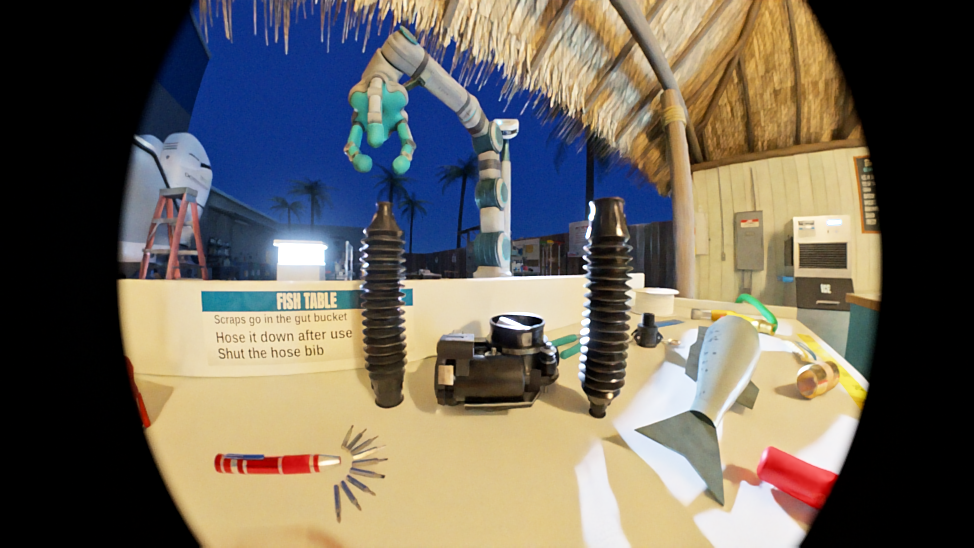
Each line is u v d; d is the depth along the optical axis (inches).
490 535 3.43
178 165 43.62
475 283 14.53
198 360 5.20
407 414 7.40
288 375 8.16
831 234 35.69
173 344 4.34
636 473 4.59
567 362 12.51
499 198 29.17
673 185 57.24
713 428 4.81
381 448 5.54
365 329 7.58
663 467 4.53
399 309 8.18
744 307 19.74
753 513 2.17
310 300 8.91
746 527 2.00
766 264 71.88
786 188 60.66
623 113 79.51
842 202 35.84
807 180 50.65
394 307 7.58
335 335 9.62
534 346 8.98
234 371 6.40
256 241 315.69
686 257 54.53
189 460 2.09
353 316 10.19
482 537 3.38
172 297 4.45
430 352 12.74
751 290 77.56
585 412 7.72
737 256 82.68
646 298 23.53
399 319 8.07
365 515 3.39
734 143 86.02
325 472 4.14
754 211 74.09
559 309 19.66
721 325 9.90
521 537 3.38
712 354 7.79
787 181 59.79
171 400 3.15
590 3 44.38
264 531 2.03
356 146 12.47
